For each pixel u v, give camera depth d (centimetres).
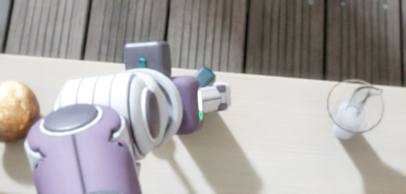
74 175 35.6
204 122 70.9
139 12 170.6
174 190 68.7
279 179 69.3
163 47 52.2
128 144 39.0
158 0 171.7
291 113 71.5
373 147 70.6
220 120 71.0
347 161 70.1
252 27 170.1
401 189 69.3
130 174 37.4
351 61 168.0
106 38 168.2
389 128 71.2
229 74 72.6
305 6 172.3
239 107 71.5
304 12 171.7
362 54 168.6
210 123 70.9
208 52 167.7
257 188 69.0
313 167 69.8
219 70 166.3
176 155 69.8
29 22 169.0
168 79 50.7
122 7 170.9
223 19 170.5
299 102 71.9
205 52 167.7
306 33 170.0
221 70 166.3
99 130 37.7
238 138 70.5
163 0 171.7
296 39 169.4
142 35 168.7
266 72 166.6
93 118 38.2
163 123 47.7
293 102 71.8
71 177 35.6
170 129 49.8
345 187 69.2
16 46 167.0
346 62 167.9
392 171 69.8
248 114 71.3
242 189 68.9
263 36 169.5
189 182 69.0
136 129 42.0
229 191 68.8
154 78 49.8
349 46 169.2
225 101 59.3
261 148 70.2
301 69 167.1
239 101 71.7
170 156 69.8
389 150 70.5
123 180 36.0
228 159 69.8
